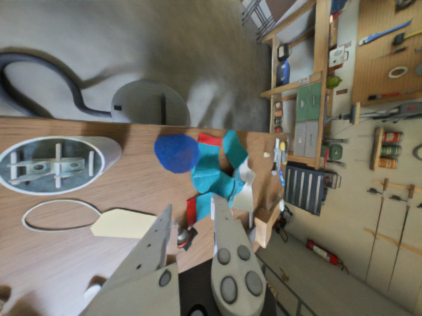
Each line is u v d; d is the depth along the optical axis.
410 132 0.991
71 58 0.462
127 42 0.593
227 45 1.164
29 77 0.396
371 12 1.103
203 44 0.949
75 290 0.105
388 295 1.129
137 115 0.344
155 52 0.696
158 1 0.677
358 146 1.270
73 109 0.480
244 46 1.385
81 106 0.391
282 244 1.797
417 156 0.953
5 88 0.358
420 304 0.981
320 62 1.115
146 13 0.640
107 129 0.116
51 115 0.439
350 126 1.292
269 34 1.575
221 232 0.052
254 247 0.433
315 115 1.191
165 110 0.361
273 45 1.549
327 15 1.037
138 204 0.142
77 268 0.106
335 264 1.381
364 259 1.264
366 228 1.245
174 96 0.428
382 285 1.160
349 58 1.275
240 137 0.298
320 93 1.140
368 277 1.242
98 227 0.115
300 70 1.709
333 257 1.415
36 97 0.410
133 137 0.133
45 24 0.408
